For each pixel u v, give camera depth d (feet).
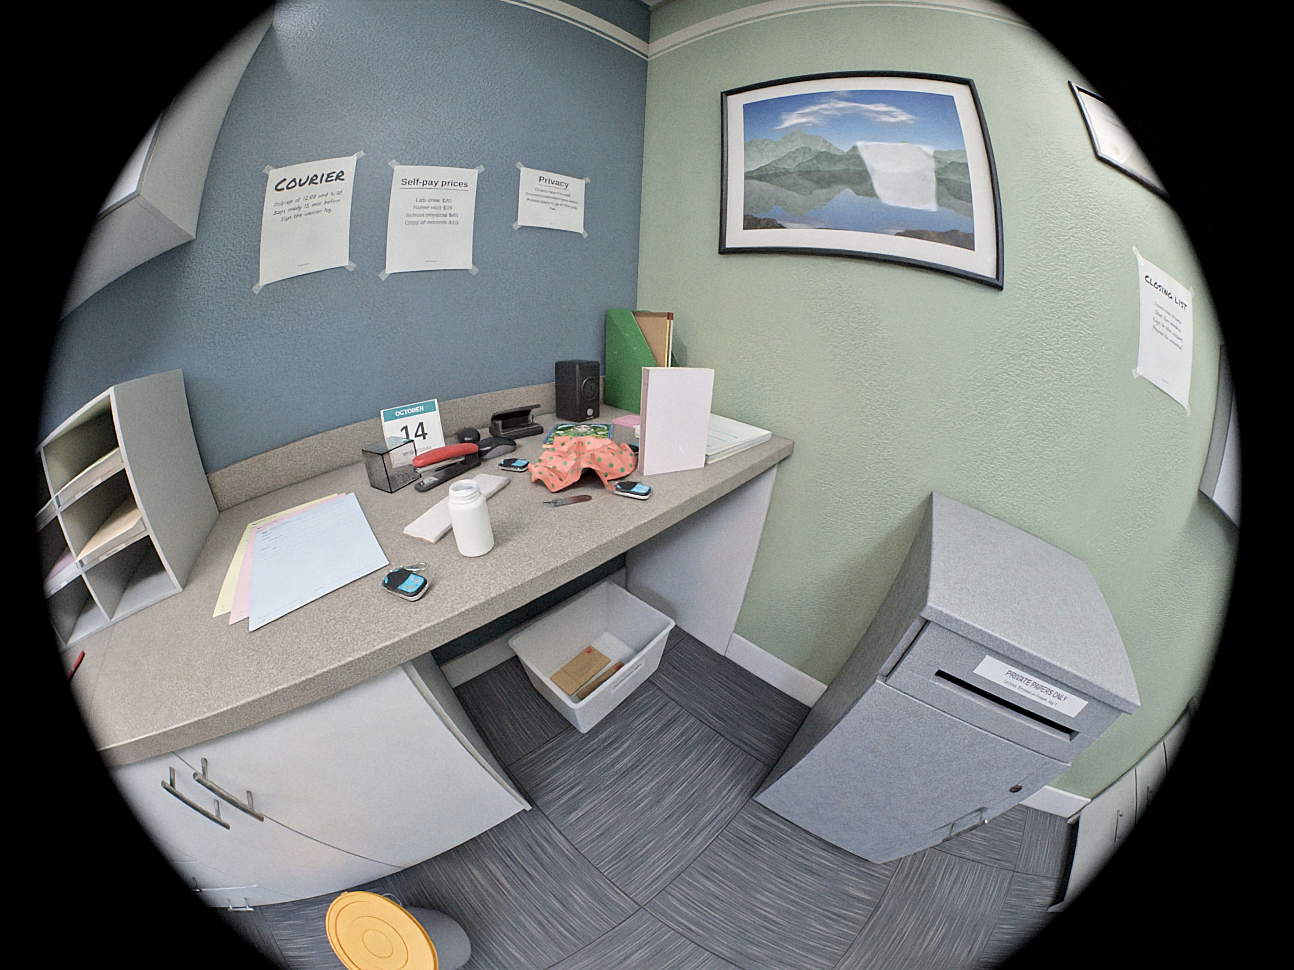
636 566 4.923
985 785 0.717
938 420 1.873
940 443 1.903
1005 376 1.383
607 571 4.870
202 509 0.971
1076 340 0.830
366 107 0.896
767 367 2.791
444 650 3.215
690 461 2.119
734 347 2.955
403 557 1.205
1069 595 0.811
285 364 1.456
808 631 3.186
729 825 2.129
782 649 3.493
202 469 1.030
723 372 3.123
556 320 2.991
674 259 3.057
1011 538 1.384
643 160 2.791
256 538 1.089
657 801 2.414
